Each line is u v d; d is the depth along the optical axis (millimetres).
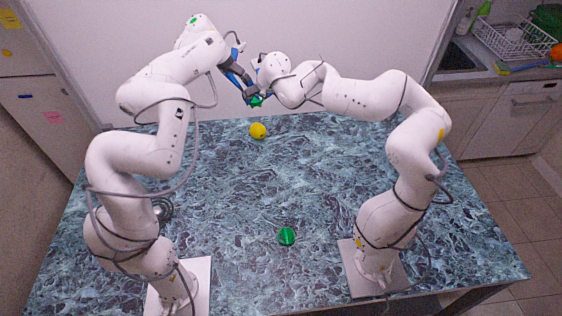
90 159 582
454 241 1101
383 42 1328
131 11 1098
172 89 593
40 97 1456
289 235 1082
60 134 1638
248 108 1504
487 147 2321
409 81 647
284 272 1021
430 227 1137
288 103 808
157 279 740
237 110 1504
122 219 620
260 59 924
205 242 1091
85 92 1318
